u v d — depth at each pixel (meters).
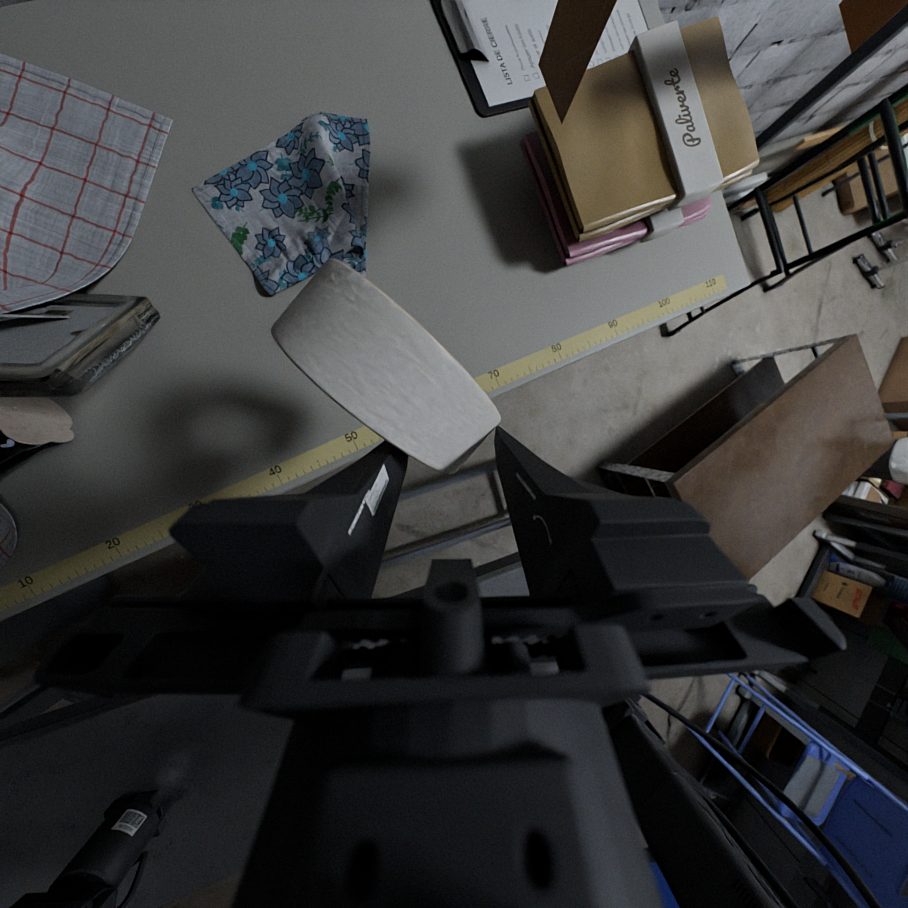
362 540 0.078
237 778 0.306
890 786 1.240
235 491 0.281
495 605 0.060
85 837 0.280
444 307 0.311
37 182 0.236
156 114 0.252
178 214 0.260
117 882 0.242
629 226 0.302
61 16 0.235
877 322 1.652
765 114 0.962
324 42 0.276
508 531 1.267
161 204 0.257
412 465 1.179
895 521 1.342
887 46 0.863
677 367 1.391
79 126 0.241
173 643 0.052
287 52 0.270
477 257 0.315
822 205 1.530
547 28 0.312
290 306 0.091
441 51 0.297
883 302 1.655
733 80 0.250
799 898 1.219
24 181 0.232
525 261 0.325
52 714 0.300
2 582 0.247
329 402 0.294
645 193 0.259
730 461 0.933
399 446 0.088
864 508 1.421
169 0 0.250
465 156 0.307
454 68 0.300
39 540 0.251
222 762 0.303
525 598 0.060
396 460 0.104
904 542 1.484
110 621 0.052
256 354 0.279
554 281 0.332
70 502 0.255
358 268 0.292
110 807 0.278
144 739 0.287
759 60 0.711
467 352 0.317
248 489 0.283
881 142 0.915
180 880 0.299
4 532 0.244
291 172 0.275
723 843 0.149
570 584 0.061
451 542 1.086
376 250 0.295
